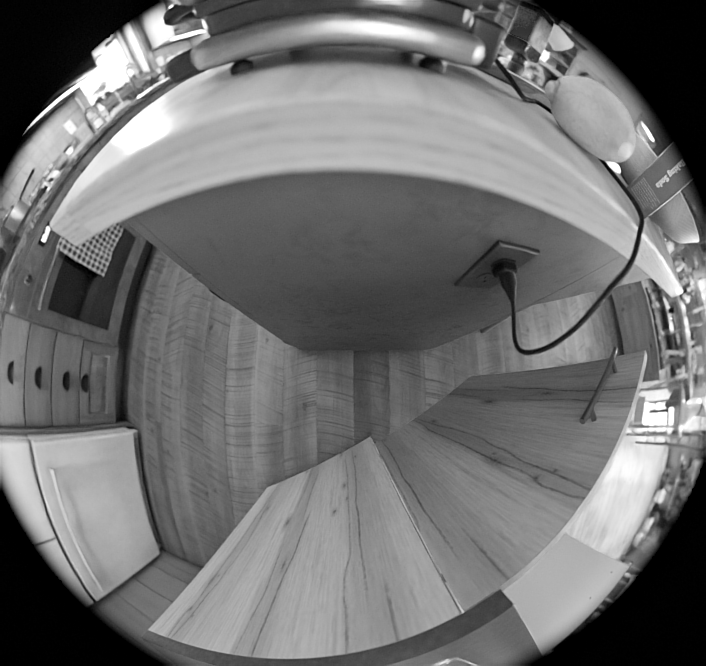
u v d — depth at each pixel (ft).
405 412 2.922
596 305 0.325
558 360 3.105
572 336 3.234
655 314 1.761
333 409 2.924
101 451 1.606
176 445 2.677
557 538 0.274
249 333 3.158
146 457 2.554
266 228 0.579
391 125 0.195
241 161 0.237
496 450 1.003
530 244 0.567
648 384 2.834
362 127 0.201
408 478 1.329
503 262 0.662
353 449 2.661
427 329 1.873
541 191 0.239
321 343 2.549
